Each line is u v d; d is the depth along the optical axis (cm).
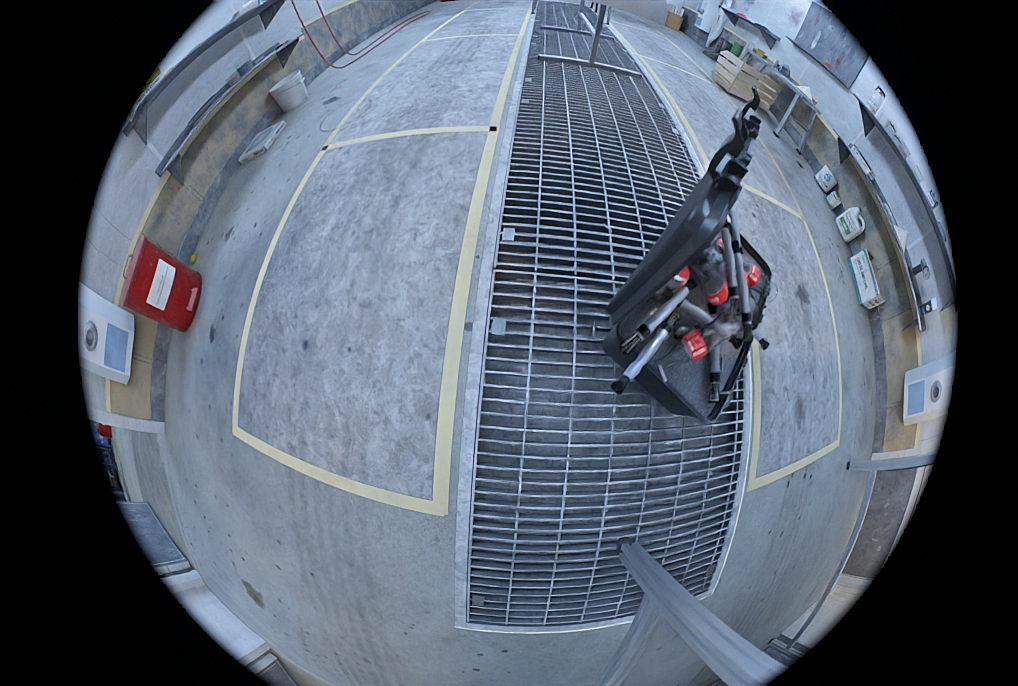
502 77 94.6
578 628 38.4
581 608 42.9
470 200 70.9
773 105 120.7
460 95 88.9
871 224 56.0
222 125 56.9
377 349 58.9
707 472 52.1
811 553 33.4
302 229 68.6
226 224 71.7
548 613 41.6
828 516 38.5
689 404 42.6
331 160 78.0
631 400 63.9
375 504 48.5
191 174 49.8
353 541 44.7
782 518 44.0
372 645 30.8
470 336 60.5
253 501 43.2
